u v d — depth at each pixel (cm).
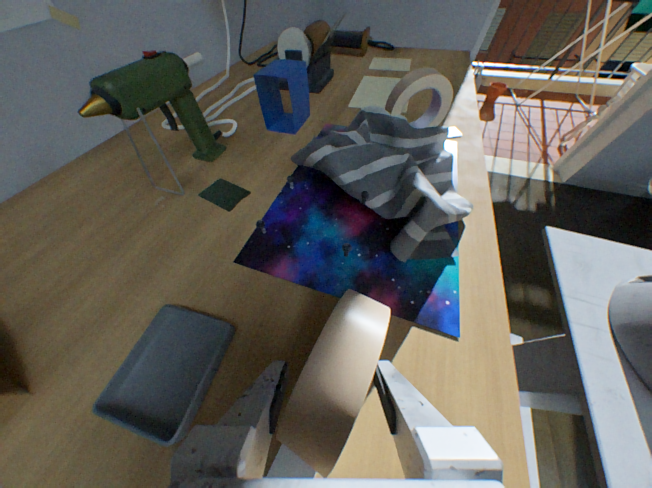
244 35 66.4
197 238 25.9
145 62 23.6
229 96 49.6
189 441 6.1
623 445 20.1
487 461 5.5
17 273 24.0
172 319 20.0
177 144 38.8
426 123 34.4
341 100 46.8
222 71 60.9
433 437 6.1
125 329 20.0
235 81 56.0
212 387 17.1
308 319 19.9
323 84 49.2
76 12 33.7
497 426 15.1
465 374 16.9
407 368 17.3
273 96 39.6
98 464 14.7
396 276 21.9
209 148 34.3
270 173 32.8
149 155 37.0
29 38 30.3
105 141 40.4
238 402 8.2
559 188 133.5
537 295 95.1
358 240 24.7
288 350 18.4
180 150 37.6
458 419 15.4
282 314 20.2
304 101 38.9
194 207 29.1
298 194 29.6
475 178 30.3
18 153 32.0
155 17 43.6
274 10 76.1
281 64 35.1
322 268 22.7
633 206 122.8
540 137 166.9
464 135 36.9
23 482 14.3
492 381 16.6
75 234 27.1
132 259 24.5
